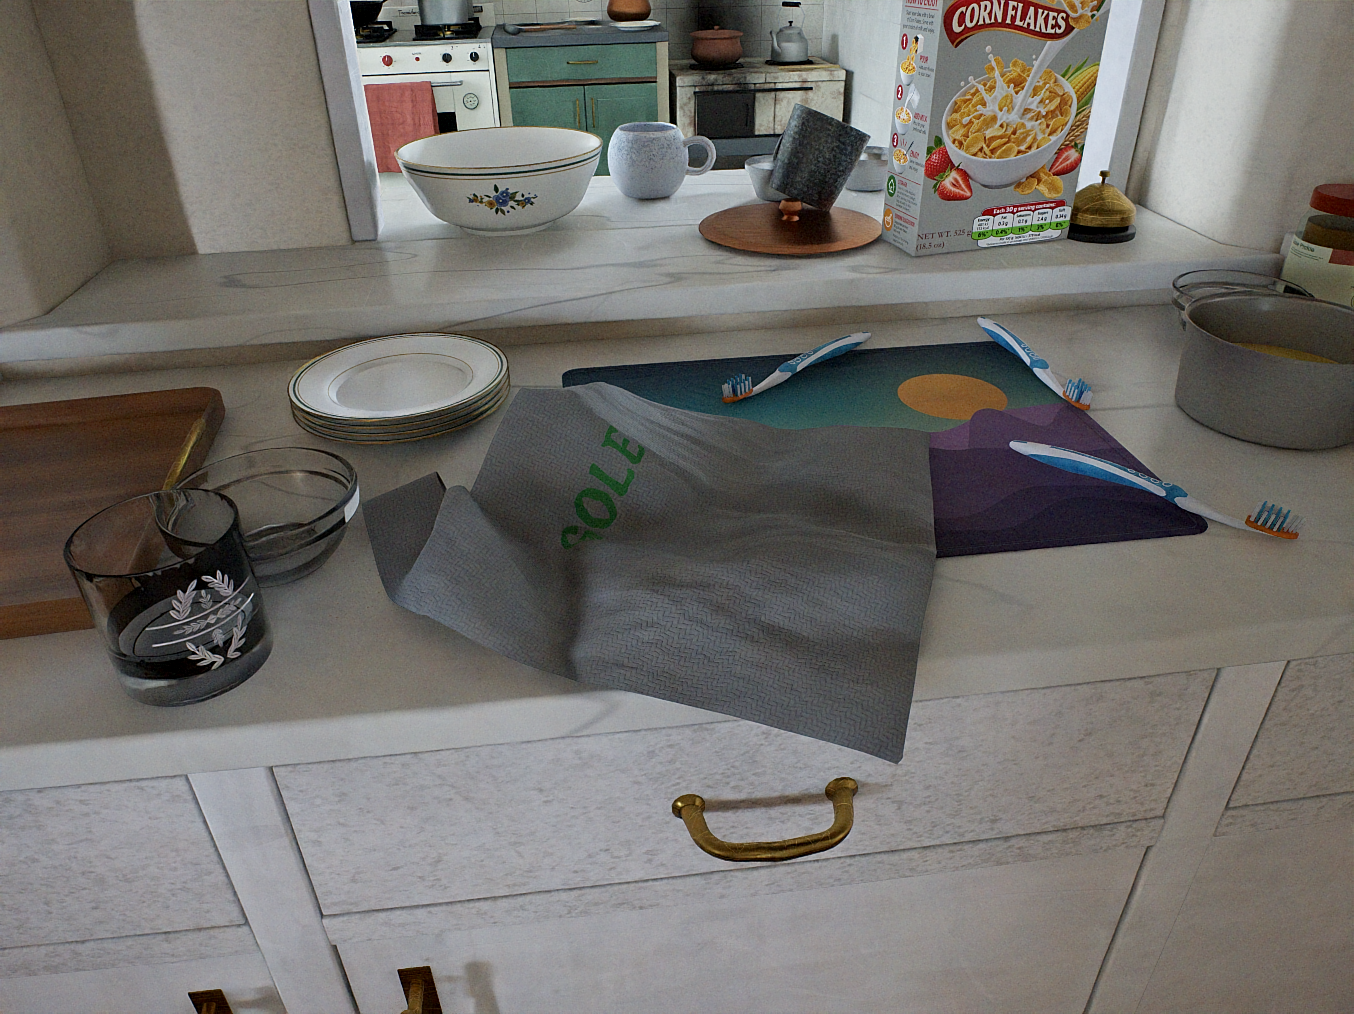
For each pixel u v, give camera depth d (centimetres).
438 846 57.5
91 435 75.6
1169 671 54.3
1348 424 69.2
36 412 76.9
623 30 395.3
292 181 100.2
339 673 51.8
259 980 62.8
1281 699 59.9
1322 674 59.2
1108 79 108.8
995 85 89.1
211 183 99.3
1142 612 54.8
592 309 89.3
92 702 50.1
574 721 50.7
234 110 96.0
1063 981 74.9
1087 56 90.4
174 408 78.9
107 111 94.5
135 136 96.1
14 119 84.7
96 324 84.7
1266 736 61.7
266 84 95.1
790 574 53.7
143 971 60.9
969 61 87.2
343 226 103.3
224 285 93.1
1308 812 66.5
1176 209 105.6
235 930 59.3
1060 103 92.1
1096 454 70.5
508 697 49.9
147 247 101.9
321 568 60.3
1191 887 70.3
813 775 58.2
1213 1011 80.7
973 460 70.1
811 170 101.6
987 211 95.7
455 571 53.9
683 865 61.2
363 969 63.4
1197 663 54.2
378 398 76.0
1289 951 77.0
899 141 94.6
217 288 92.4
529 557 58.6
